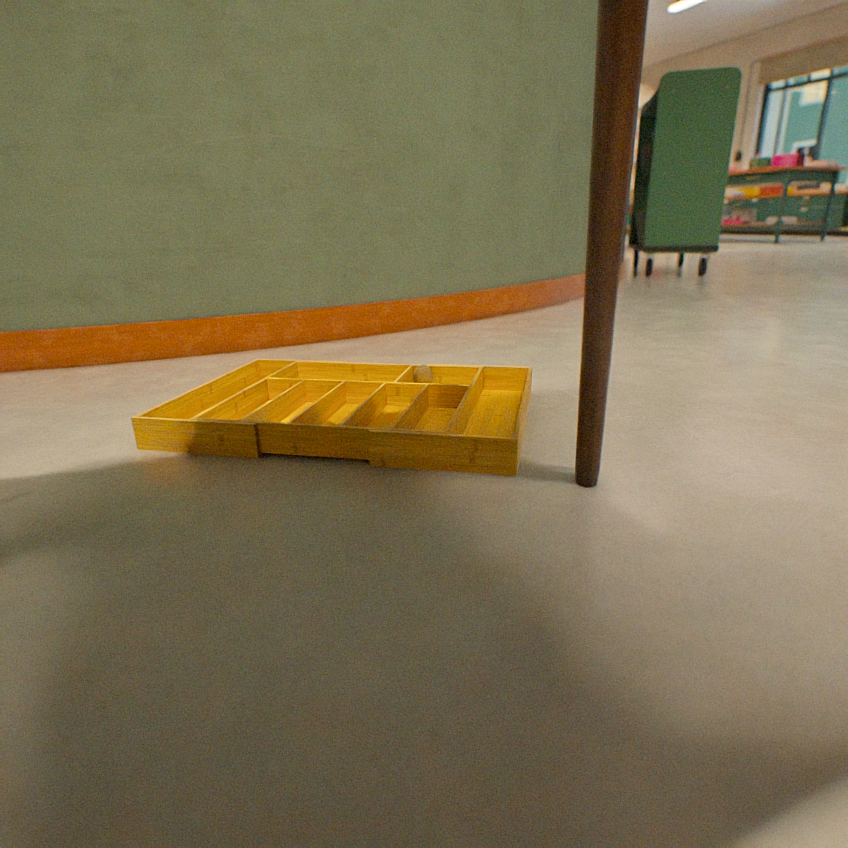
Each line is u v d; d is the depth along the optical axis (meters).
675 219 3.092
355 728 0.405
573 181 2.248
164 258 1.473
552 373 1.307
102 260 1.428
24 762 0.385
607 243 0.649
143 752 0.391
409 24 1.593
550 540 0.634
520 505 0.712
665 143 2.987
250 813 0.348
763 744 0.385
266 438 0.872
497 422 0.988
